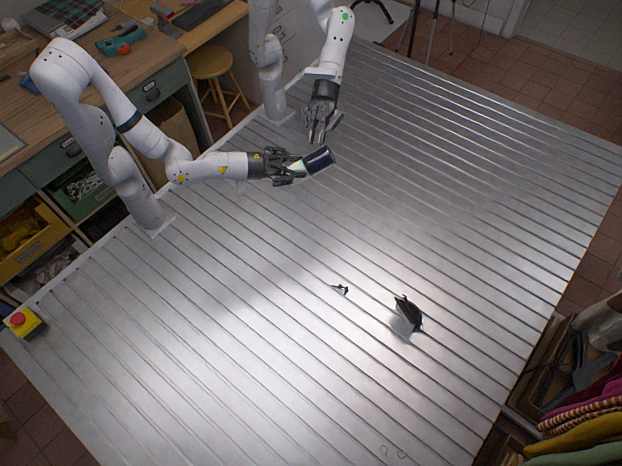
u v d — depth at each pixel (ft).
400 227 4.653
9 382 6.660
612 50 10.237
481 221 4.691
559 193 4.794
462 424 3.616
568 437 2.768
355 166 5.149
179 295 4.343
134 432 3.669
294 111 5.670
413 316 3.906
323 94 3.708
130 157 3.959
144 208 4.421
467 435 3.535
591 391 3.030
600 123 8.989
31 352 4.136
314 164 3.749
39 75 2.549
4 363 6.827
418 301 4.185
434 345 3.947
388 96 5.784
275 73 5.021
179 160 3.319
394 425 3.601
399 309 4.072
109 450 3.603
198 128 7.952
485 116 5.496
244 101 9.446
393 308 4.159
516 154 5.129
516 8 10.033
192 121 7.905
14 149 5.320
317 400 3.738
